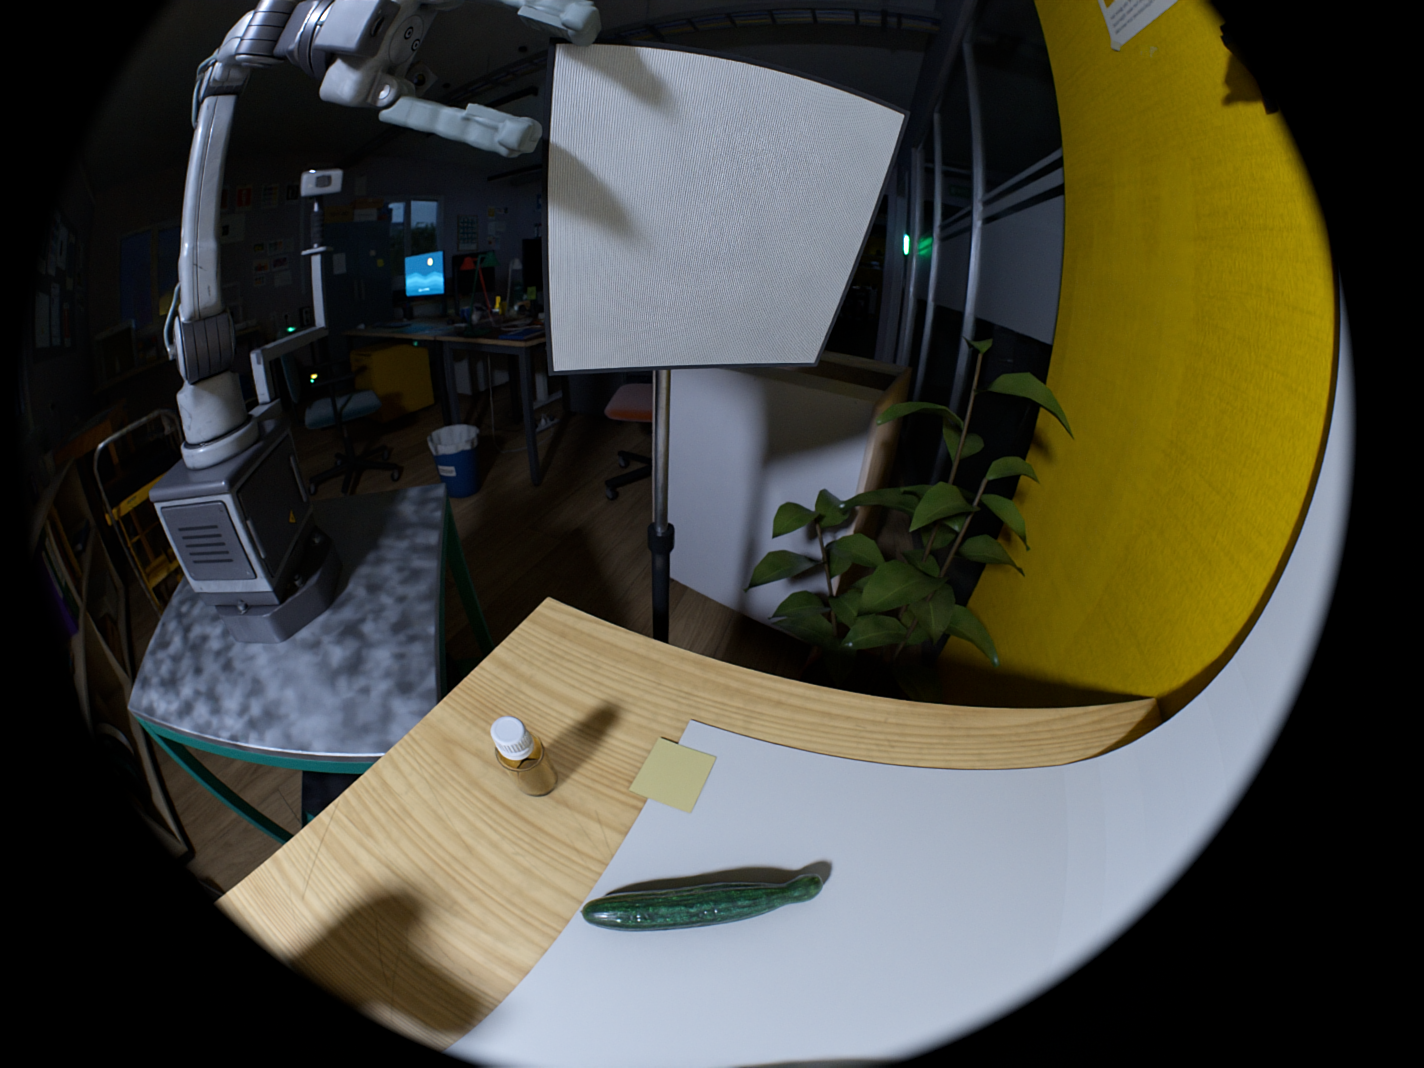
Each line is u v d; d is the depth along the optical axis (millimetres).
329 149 2749
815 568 999
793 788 211
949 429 636
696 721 272
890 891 119
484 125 160
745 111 209
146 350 1350
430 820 156
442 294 2560
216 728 140
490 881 126
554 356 311
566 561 1544
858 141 232
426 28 133
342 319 3412
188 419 229
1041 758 176
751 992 63
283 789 397
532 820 179
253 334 2336
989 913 69
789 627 825
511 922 101
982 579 820
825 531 957
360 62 111
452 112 152
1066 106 416
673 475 1213
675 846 172
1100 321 449
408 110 145
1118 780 104
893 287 4288
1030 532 635
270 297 2762
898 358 3349
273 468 345
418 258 2567
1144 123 207
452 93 2181
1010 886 82
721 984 71
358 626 363
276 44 83
